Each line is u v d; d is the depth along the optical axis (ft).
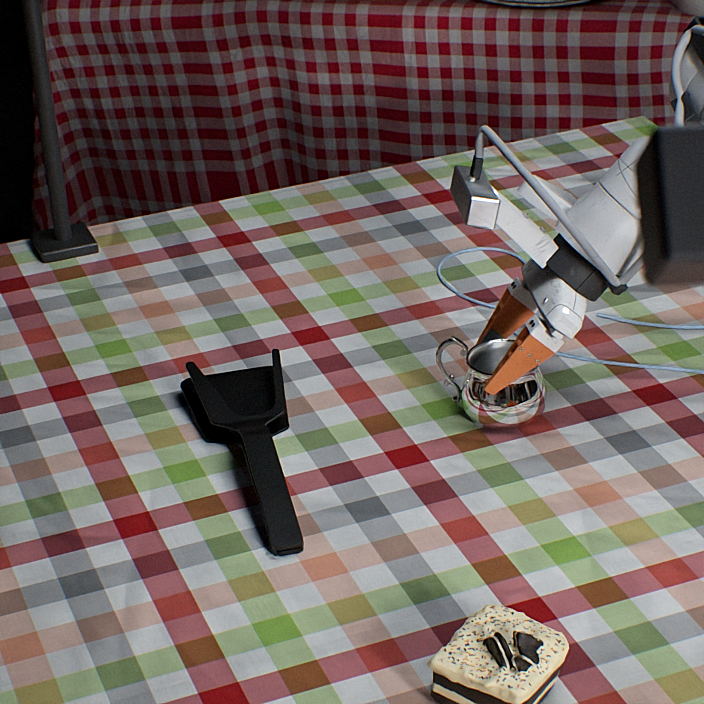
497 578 4.574
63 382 5.548
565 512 4.814
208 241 6.370
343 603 4.514
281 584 4.595
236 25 9.257
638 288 5.906
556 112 9.043
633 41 8.732
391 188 6.690
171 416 5.341
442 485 4.954
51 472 5.106
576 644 4.332
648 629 4.369
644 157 1.216
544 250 5.024
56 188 6.240
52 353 5.712
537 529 4.752
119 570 4.682
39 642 4.437
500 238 6.279
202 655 4.363
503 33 8.924
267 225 6.462
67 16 9.530
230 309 5.914
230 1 9.275
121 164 9.888
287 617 4.476
